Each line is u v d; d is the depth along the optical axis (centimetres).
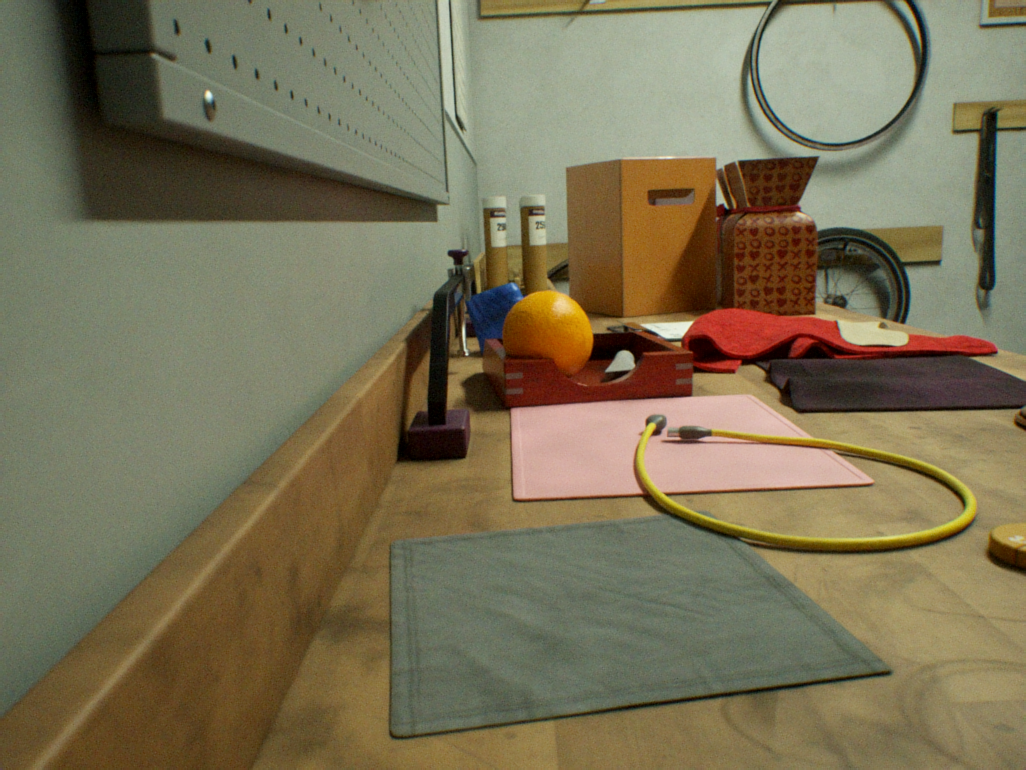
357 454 43.0
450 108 162.3
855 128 282.1
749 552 39.0
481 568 38.7
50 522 18.7
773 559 38.4
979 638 30.6
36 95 18.9
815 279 124.8
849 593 34.7
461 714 27.2
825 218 287.7
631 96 280.3
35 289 18.5
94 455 20.8
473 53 277.8
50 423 18.9
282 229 38.8
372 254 63.6
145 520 23.4
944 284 291.9
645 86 279.7
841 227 278.5
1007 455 52.4
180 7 23.5
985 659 29.2
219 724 22.4
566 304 72.6
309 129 36.6
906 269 290.9
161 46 21.1
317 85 40.3
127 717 17.3
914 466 50.1
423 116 91.7
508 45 277.3
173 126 22.0
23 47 18.5
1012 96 280.2
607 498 47.8
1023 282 291.7
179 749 19.8
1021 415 60.8
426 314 84.0
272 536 27.9
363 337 58.3
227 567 23.5
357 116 50.8
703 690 27.9
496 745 25.7
